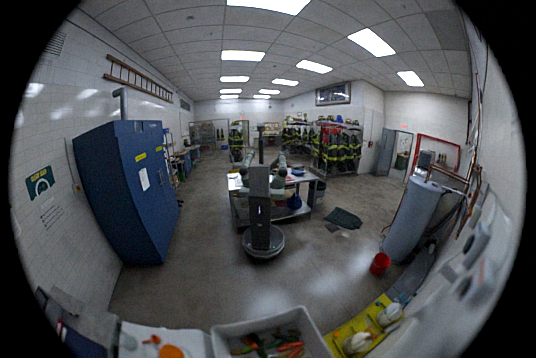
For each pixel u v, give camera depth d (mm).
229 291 1427
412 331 203
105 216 1086
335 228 2508
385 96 4476
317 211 3012
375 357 247
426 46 747
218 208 3202
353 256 1835
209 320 1030
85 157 773
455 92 1236
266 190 1511
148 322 754
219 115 9901
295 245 2187
